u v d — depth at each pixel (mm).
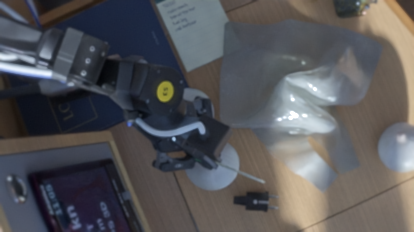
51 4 1746
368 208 899
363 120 917
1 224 510
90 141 785
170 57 913
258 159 910
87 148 777
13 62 725
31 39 584
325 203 901
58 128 900
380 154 868
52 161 670
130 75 581
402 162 835
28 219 567
